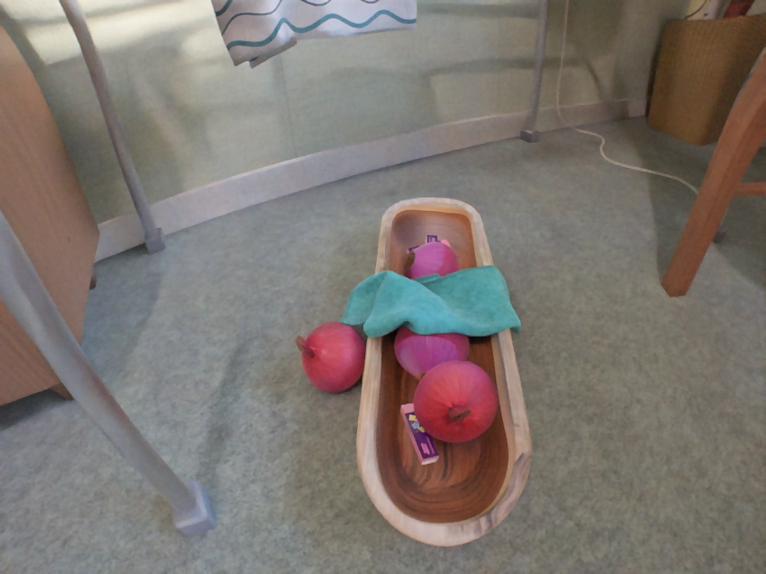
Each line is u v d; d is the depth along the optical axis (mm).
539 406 404
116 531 304
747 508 281
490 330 393
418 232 629
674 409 371
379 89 806
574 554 275
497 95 948
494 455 338
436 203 623
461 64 855
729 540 264
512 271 585
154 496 337
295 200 806
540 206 731
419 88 845
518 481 277
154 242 682
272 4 373
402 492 319
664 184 801
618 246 618
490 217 707
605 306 512
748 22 810
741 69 902
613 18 969
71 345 198
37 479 343
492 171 860
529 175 839
